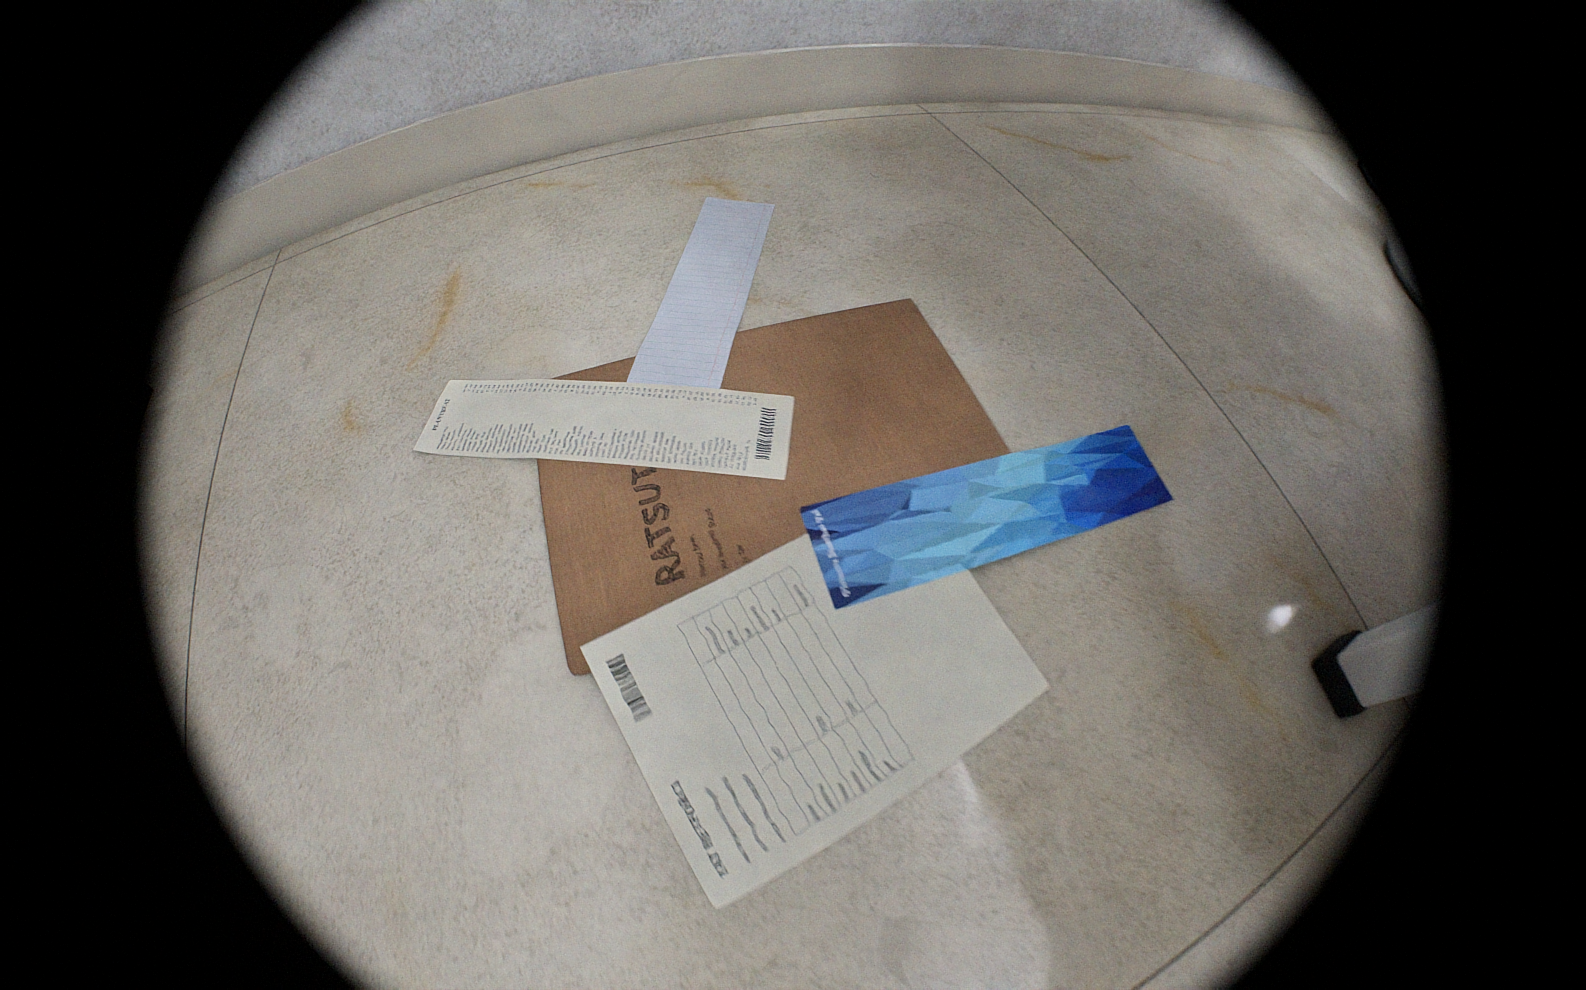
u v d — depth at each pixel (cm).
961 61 58.6
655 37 46.6
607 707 26.8
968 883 23.2
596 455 33.7
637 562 30.4
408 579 29.4
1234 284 48.4
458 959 20.0
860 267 44.3
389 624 28.0
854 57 54.7
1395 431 40.1
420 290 41.9
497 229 46.1
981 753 26.4
